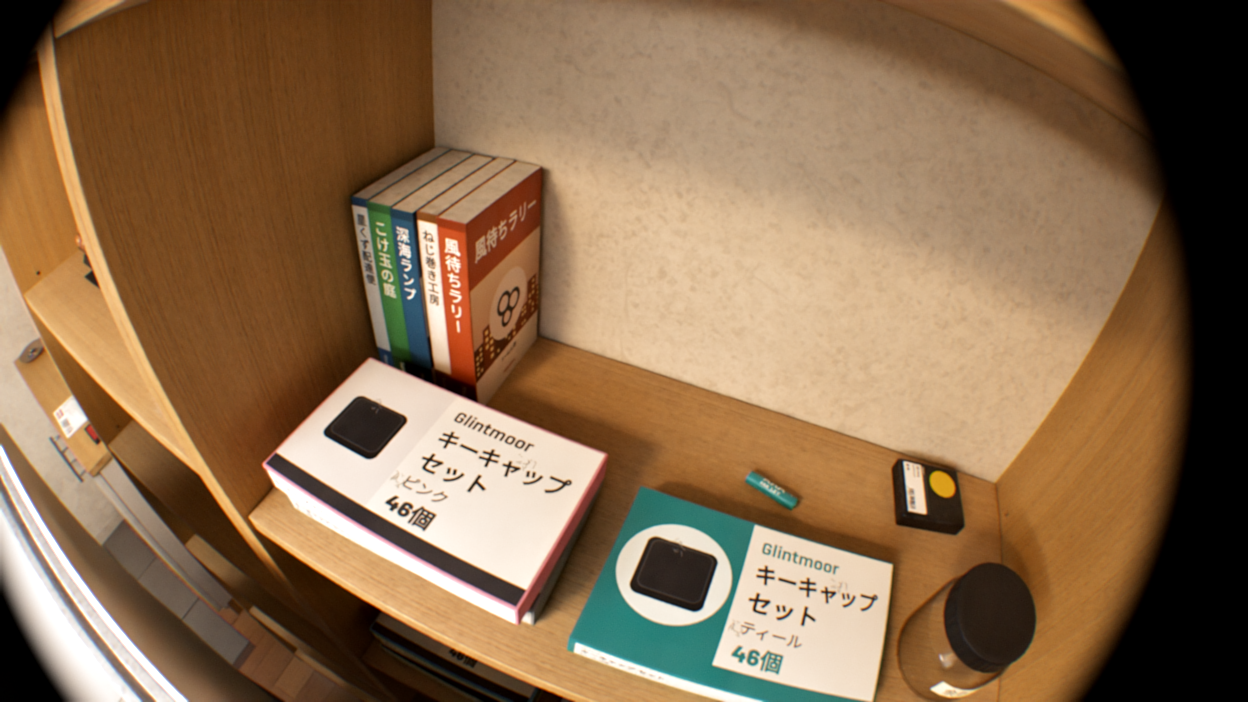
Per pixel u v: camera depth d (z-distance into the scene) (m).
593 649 0.278
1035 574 0.279
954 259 0.319
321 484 0.312
